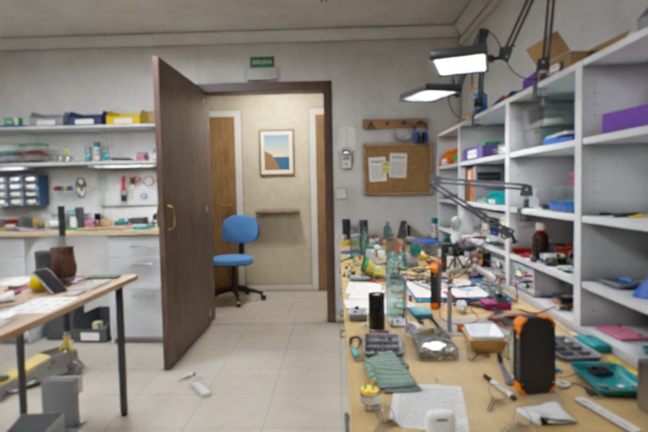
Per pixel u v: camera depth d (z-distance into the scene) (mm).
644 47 1225
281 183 5611
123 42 4232
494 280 2233
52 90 4299
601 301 1446
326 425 2454
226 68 4242
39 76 4296
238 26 4039
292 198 5616
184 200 3619
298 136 5577
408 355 1294
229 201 5617
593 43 2050
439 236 3445
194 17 3808
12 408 2718
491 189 2652
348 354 1311
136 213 4334
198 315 3928
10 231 3844
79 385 2514
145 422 2523
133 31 4114
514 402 1004
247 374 3148
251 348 3659
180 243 3509
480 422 923
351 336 1468
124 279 2489
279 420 2517
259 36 4184
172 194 3356
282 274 5666
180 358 3472
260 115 5578
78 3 3479
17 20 3797
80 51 4274
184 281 3585
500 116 2431
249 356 3485
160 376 3143
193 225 3835
